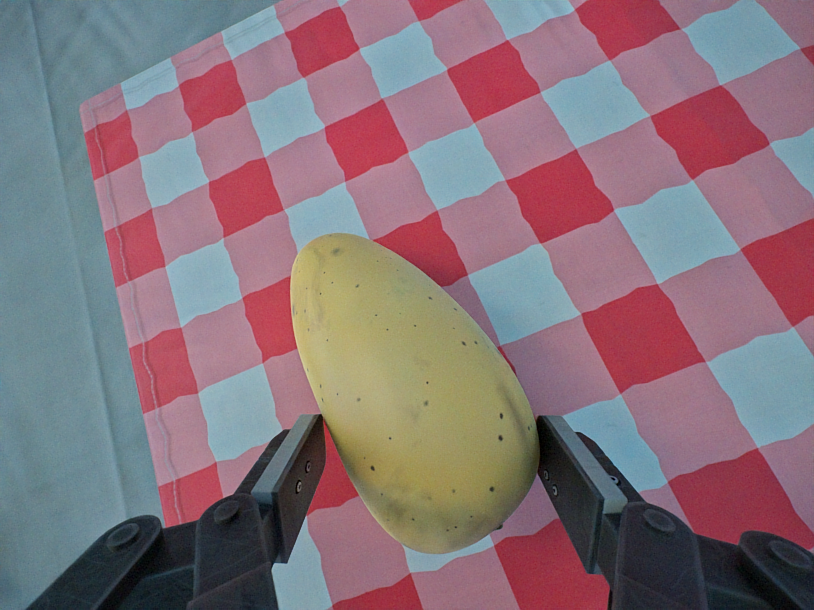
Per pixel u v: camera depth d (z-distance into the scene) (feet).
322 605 0.470
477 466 0.274
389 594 0.460
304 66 0.639
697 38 0.536
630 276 0.488
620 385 0.465
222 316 0.572
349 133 0.599
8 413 0.602
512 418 0.303
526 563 0.443
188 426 0.546
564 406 0.470
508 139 0.553
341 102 0.613
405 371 0.299
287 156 0.609
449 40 0.603
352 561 0.475
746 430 0.434
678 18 0.547
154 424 0.555
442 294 0.377
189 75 0.677
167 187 0.636
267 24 0.671
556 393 0.475
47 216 0.670
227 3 0.700
